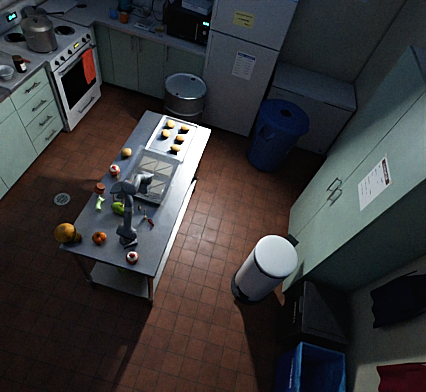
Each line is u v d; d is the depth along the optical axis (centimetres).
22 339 212.9
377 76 300.9
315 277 221.4
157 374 217.4
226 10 267.0
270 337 249.0
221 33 285.4
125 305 240.6
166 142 231.2
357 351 199.3
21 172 277.5
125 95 389.7
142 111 378.2
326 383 205.8
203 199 317.6
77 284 242.4
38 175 293.9
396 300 167.4
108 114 363.0
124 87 382.3
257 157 346.1
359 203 172.2
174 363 223.8
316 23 321.2
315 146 384.6
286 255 217.9
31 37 246.7
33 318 221.9
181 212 273.5
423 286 154.3
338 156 227.2
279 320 254.8
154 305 245.3
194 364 226.1
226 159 358.5
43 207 275.3
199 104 310.7
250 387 224.5
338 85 349.8
